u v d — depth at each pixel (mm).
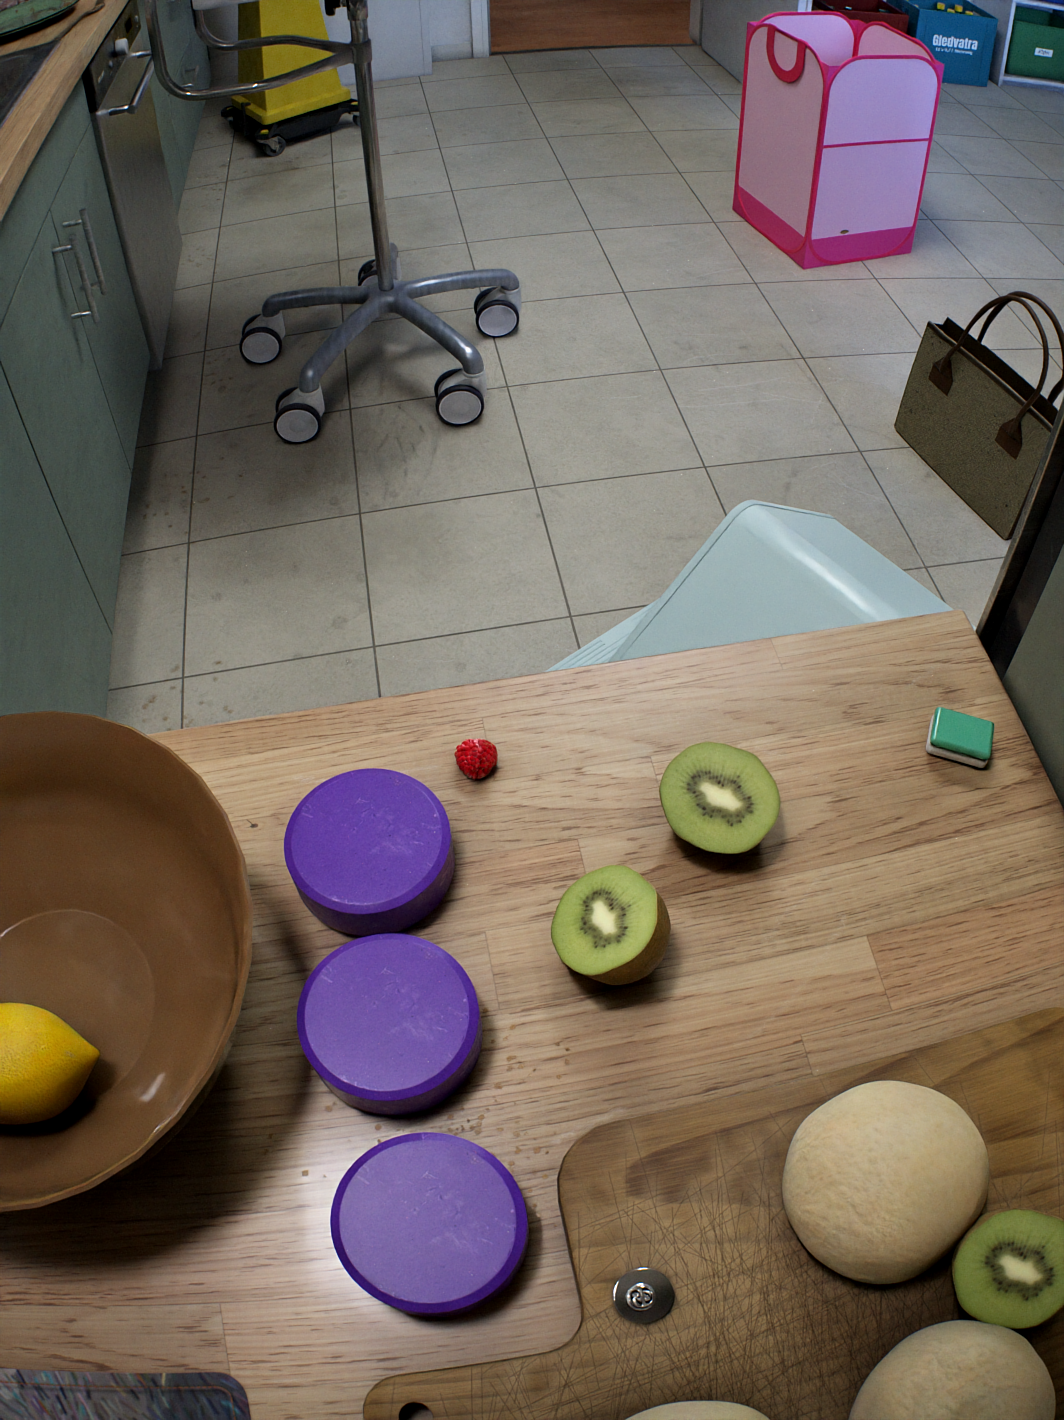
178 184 2552
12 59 1483
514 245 2625
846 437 2143
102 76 1670
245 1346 393
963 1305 361
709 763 530
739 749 530
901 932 515
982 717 593
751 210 2671
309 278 2555
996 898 524
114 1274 410
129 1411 368
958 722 574
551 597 1878
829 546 1374
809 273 2549
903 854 542
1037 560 575
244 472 2098
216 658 1807
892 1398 327
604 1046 484
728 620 1334
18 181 1168
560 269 2546
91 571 1560
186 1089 441
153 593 1903
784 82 2281
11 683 1167
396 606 1870
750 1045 482
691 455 2103
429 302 2461
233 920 472
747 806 524
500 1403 367
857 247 2562
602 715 598
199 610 1874
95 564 1586
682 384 2247
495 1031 489
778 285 2507
